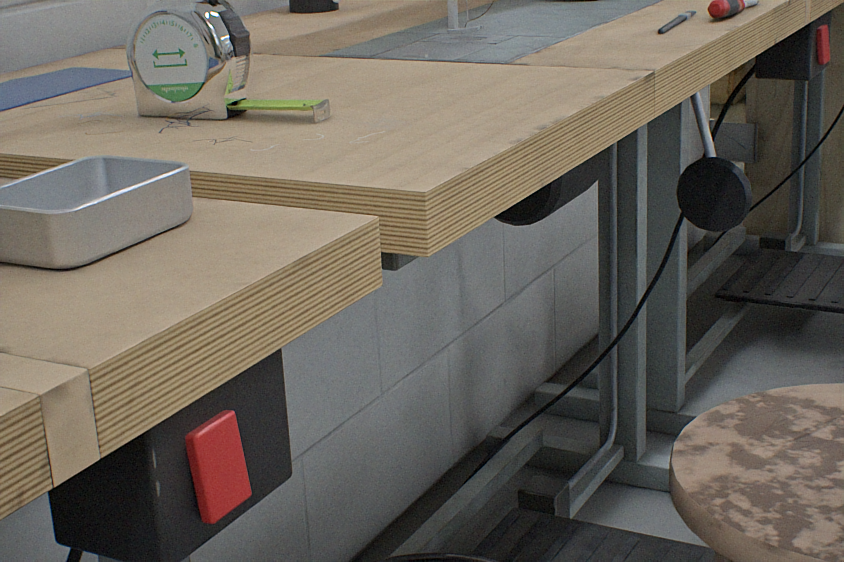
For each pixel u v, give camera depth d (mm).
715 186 1499
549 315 2376
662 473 1979
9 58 1190
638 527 1892
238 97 947
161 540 568
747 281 2537
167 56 933
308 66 1139
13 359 519
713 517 905
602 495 1987
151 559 573
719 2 1257
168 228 676
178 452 570
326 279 650
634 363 1946
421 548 1730
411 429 1955
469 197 779
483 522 1927
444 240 756
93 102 1028
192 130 911
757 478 951
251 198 787
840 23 2872
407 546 1734
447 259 1997
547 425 2226
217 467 582
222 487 585
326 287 651
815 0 1499
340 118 926
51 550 1308
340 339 1749
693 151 3027
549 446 2061
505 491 2013
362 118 922
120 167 711
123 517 574
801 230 2942
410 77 1065
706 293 2801
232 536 1580
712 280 2877
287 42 1276
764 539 872
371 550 1867
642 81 1020
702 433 1024
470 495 1858
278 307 616
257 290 599
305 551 1730
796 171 2862
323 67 1130
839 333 2553
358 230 671
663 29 1211
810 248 2945
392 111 940
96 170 716
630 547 1627
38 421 486
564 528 1685
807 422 1033
